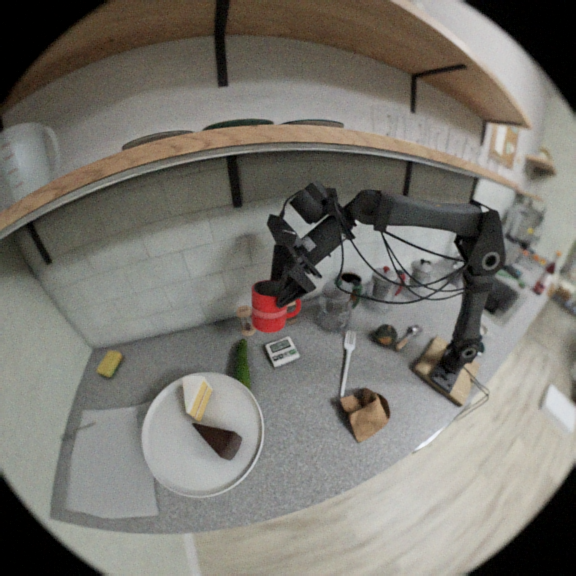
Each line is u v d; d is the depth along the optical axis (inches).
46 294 15.38
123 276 19.01
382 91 15.63
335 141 10.51
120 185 13.97
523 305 24.00
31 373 10.62
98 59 6.24
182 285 22.51
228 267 23.31
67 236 13.85
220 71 11.16
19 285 11.20
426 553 13.84
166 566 10.72
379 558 15.95
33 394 9.96
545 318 56.16
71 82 6.37
